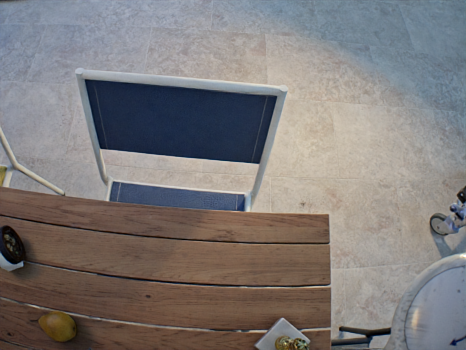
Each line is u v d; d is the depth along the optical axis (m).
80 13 2.180
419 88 1.984
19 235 0.790
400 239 1.541
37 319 0.685
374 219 1.594
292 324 0.714
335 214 1.608
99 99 0.955
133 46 2.056
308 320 0.718
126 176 1.676
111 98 0.950
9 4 2.226
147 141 1.058
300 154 1.757
